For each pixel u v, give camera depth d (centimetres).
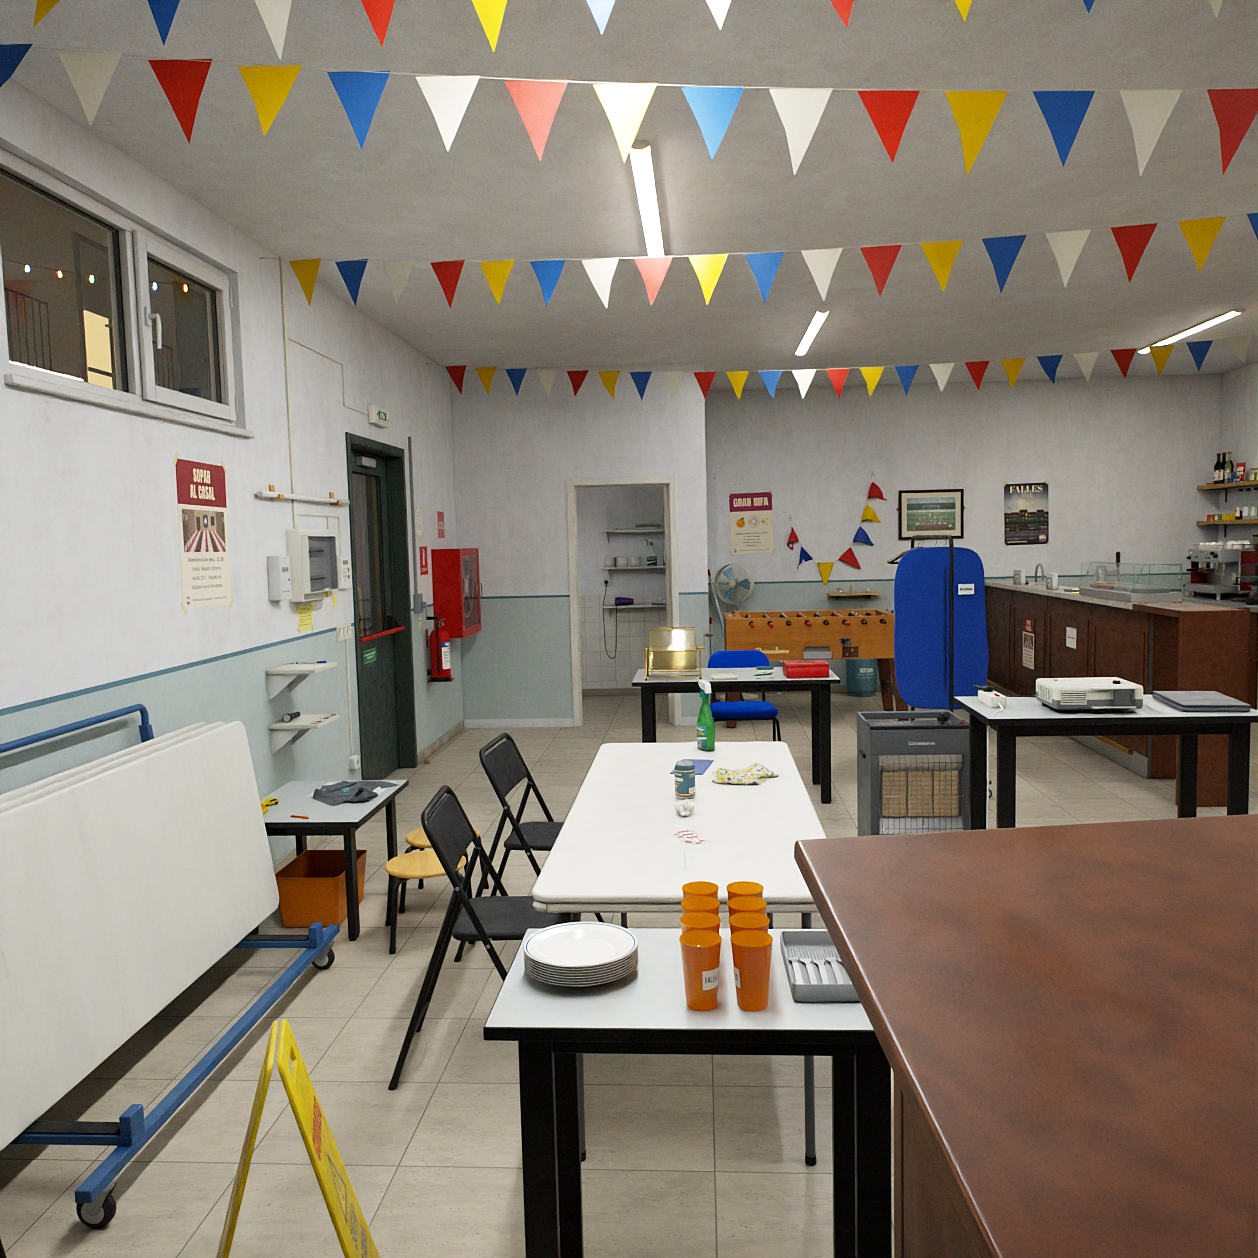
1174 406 976.4
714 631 1023.8
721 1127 273.4
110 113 336.1
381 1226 237.0
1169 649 632.6
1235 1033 59.1
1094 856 76.3
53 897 272.6
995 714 362.4
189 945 332.7
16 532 307.4
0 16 273.9
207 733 367.2
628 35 292.6
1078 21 290.9
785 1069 302.3
